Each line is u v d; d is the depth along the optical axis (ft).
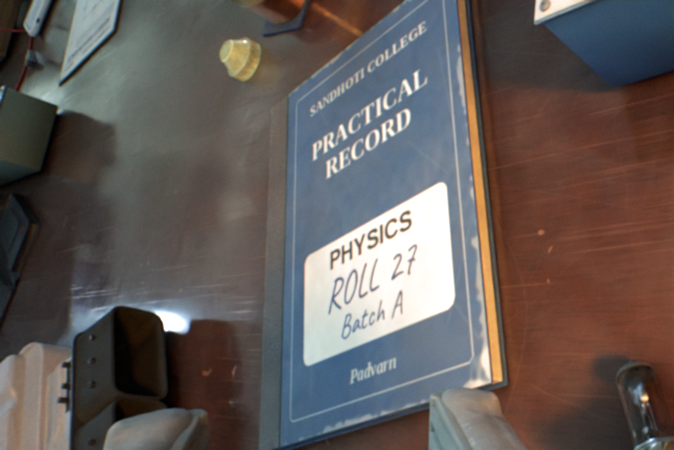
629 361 0.842
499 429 0.350
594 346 0.908
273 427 1.272
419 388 1.044
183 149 1.975
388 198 1.207
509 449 0.325
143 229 2.032
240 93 1.812
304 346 1.269
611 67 0.902
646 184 0.915
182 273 1.786
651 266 0.880
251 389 1.436
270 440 1.268
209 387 1.554
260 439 1.290
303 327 1.286
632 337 0.874
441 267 1.075
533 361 0.969
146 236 2.004
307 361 1.252
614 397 0.871
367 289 1.185
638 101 0.955
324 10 1.616
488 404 0.382
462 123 1.123
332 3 1.598
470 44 1.217
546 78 1.083
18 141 2.809
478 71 1.196
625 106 0.968
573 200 0.990
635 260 0.898
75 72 2.951
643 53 0.863
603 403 0.879
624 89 0.976
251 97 1.763
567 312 0.950
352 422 1.128
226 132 1.812
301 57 1.636
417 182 1.164
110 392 1.499
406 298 1.112
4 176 3.056
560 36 0.834
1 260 2.998
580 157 1.000
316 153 1.402
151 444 0.296
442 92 1.177
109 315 1.595
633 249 0.904
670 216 0.879
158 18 2.395
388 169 1.227
